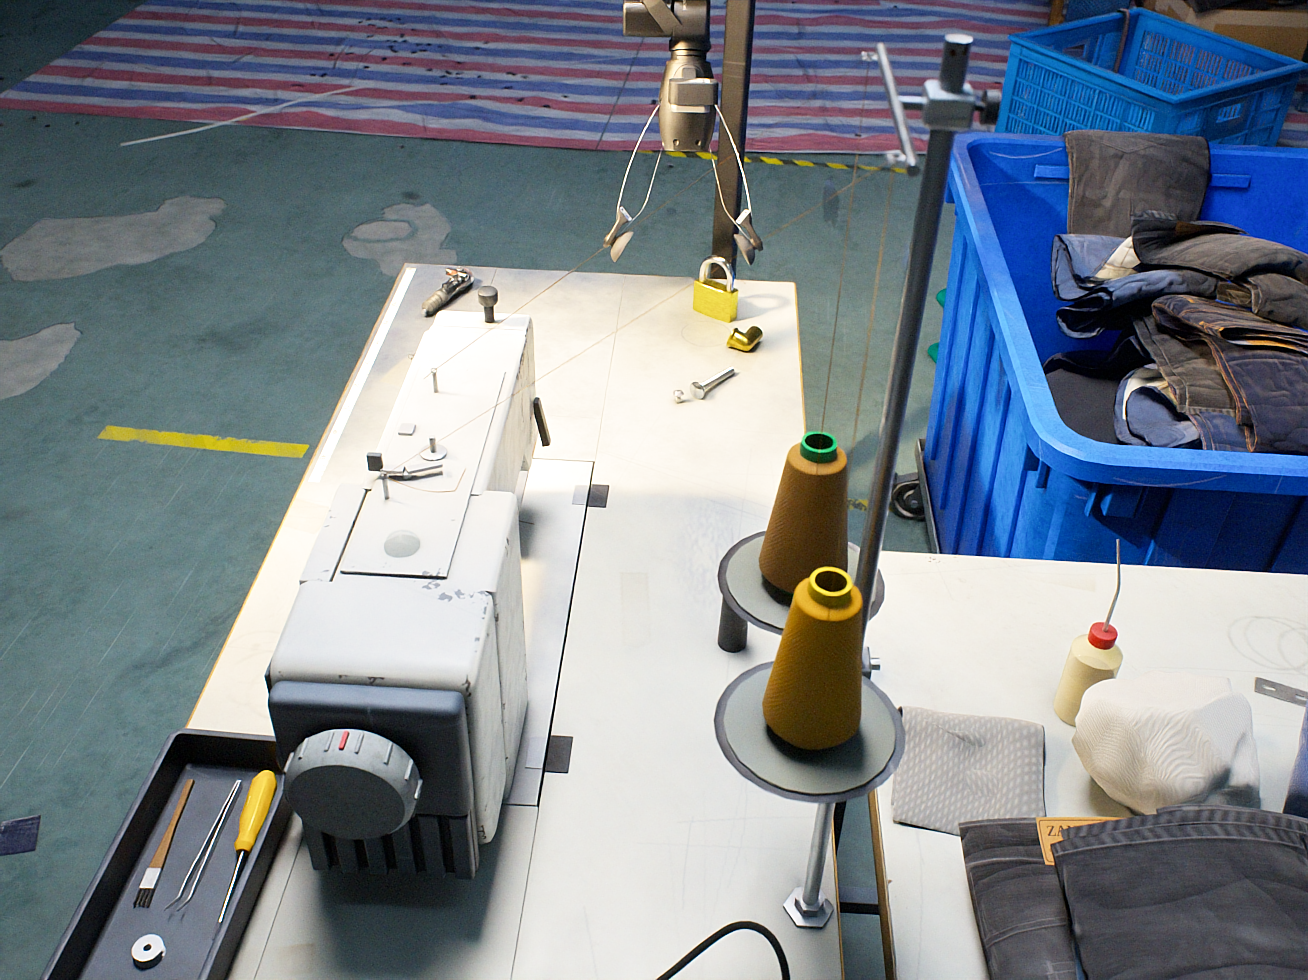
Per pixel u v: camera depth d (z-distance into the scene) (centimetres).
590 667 113.1
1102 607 123.0
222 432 271.7
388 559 88.6
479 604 85.7
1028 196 217.6
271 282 326.4
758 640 116.5
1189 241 188.1
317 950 89.8
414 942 90.5
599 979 88.6
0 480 255.9
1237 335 171.5
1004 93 382.4
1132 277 186.3
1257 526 146.0
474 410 104.0
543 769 104.4
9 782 194.7
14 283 322.0
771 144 410.7
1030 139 212.5
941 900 95.7
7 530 243.3
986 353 182.1
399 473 95.7
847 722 68.6
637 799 101.4
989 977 90.7
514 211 364.9
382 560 88.5
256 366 293.5
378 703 79.5
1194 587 125.8
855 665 66.9
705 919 92.7
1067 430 142.0
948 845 99.8
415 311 164.0
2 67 448.9
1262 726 111.0
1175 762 94.8
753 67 471.4
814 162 400.2
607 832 98.7
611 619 118.2
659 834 98.7
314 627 83.6
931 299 329.1
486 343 113.2
